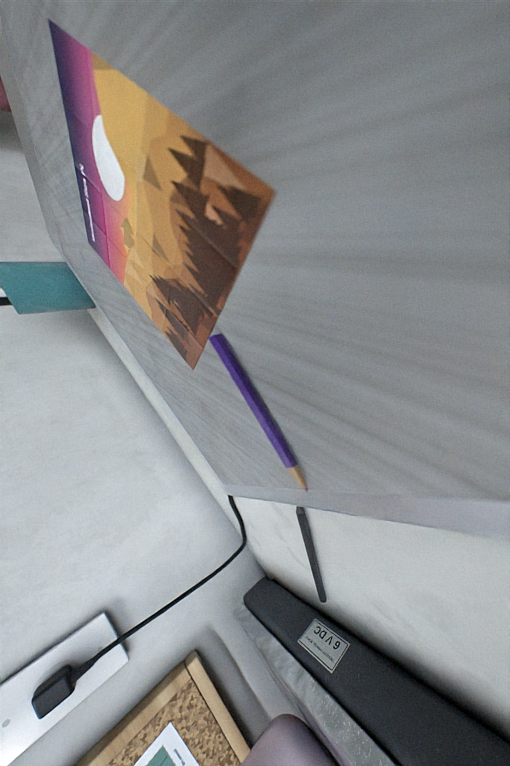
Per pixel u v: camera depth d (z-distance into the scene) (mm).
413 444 74
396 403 72
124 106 101
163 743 266
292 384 101
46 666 263
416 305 58
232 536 404
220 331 123
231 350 123
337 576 211
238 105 67
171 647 313
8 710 242
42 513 330
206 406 180
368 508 102
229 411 156
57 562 312
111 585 320
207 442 216
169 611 329
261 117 64
